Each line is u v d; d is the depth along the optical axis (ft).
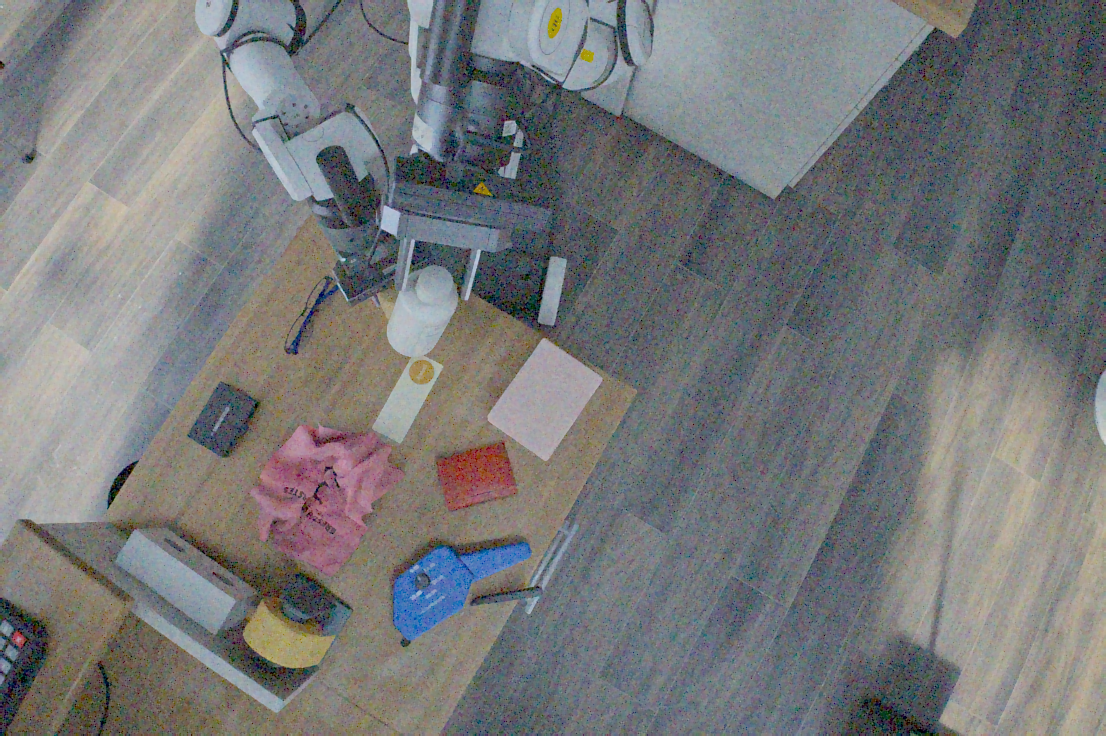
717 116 6.212
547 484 3.285
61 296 6.348
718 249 6.742
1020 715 5.938
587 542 6.113
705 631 6.001
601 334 6.511
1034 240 6.955
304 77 6.932
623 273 6.646
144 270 6.438
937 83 7.296
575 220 6.736
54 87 6.810
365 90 6.927
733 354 6.530
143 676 3.015
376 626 3.118
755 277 6.700
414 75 3.896
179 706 2.997
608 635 5.959
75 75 6.848
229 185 6.652
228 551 3.153
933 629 6.080
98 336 6.287
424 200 1.580
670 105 6.445
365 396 3.332
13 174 6.587
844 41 4.654
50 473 6.004
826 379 6.522
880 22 4.333
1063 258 6.933
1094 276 6.912
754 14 4.899
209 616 2.726
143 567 2.751
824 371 6.537
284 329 3.381
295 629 2.591
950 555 6.228
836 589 6.122
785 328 6.607
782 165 6.323
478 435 3.318
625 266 6.661
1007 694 5.976
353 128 2.389
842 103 5.204
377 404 3.326
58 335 6.270
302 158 2.345
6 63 6.856
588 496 6.196
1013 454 6.457
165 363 6.266
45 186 6.574
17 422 6.081
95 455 6.061
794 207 6.875
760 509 6.242
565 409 3.113
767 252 6.760
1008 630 6.102
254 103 6.848
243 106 6.837
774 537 6.195
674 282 6.651
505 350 3.410
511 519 3.244
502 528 3.234
